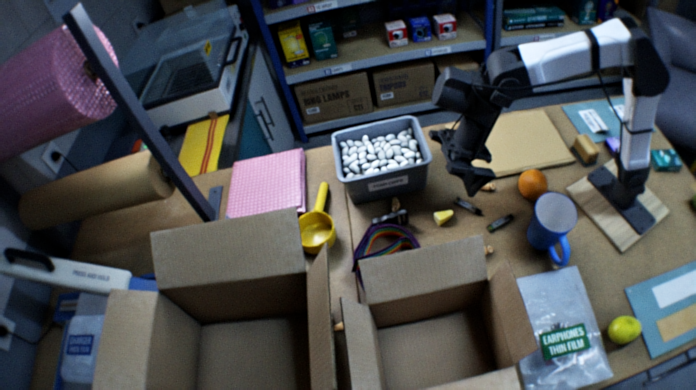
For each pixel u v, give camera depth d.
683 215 0.674
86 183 0.755
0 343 0.655
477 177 0.671
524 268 0.707
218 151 1.198
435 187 0.877
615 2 1.721
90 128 1.224
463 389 0.484
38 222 0.793
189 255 0.630
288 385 0.650
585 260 0.683
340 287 0.766
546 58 0.490
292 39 1.868
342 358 0.671
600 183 0.762
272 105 1.860
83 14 0.492
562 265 0.639
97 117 0.579
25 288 0.801
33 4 0.903
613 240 0.681
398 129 0.911
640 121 0.531
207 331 0.747
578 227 0.732
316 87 2.060
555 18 1.832
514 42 1.878
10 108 0.491
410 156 0.846
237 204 0.913
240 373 0.678
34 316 0.808
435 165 0.918
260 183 0.942
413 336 0.668
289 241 0.611
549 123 0.918
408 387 0.610
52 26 1.012
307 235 0.857
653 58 0.414
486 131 0.619
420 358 0.639
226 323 0.753
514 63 0.516
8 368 0.659
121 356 0.540
